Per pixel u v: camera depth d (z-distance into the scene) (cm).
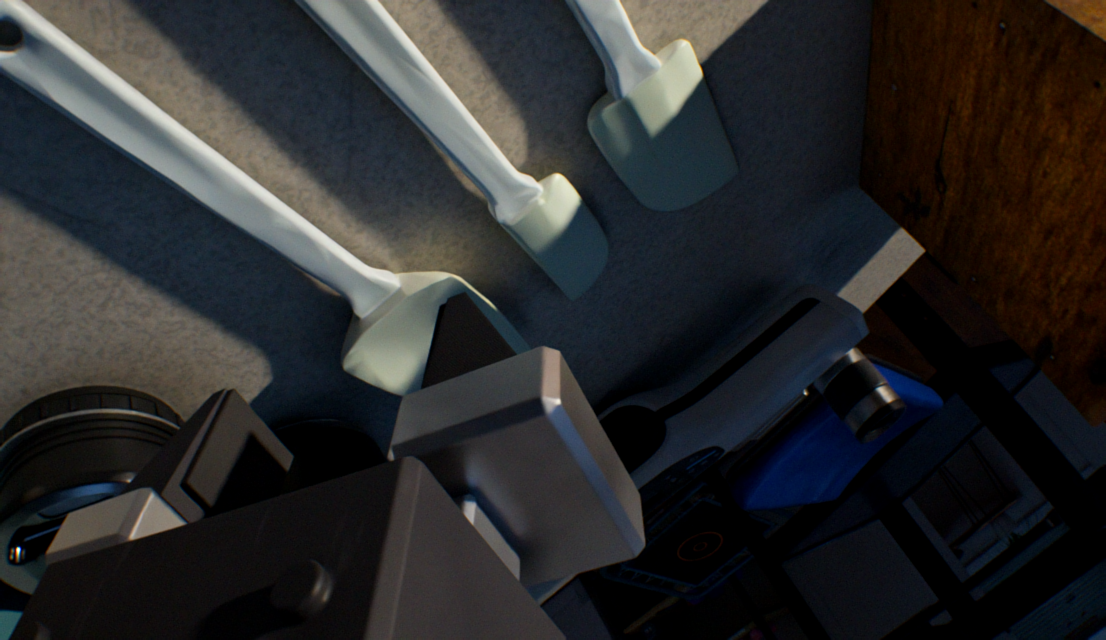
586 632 286.5
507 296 32.6
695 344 44.3
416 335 29.4
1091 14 19.7
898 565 244.1
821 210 39.9
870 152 36.4
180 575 7.4
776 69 29.8
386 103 22.7
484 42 22.7
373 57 20.3
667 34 25.8
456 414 8.4
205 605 6.8
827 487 71.4
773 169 34.9
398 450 8.4
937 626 163.0
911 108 30.9
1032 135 24.5
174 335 25.3
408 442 8.4
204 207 22.2
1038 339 30.6
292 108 21.2
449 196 26.8
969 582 112.5
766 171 34.8
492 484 8.5
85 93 17.0
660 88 26.2
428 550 6.9
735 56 28.1
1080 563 100.3
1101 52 19.3
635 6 24.2
